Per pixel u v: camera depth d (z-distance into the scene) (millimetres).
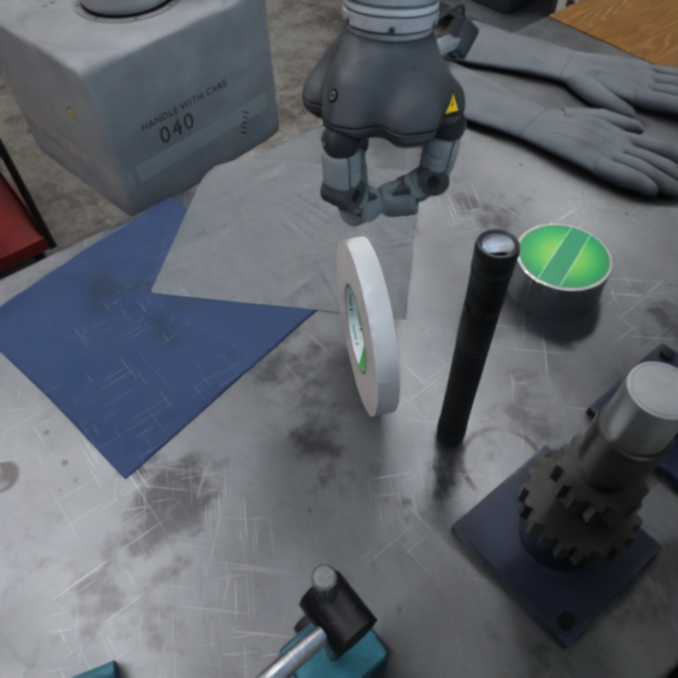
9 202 1945
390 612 482
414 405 596
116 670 454
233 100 1093
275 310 672
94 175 1075
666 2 1084
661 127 862
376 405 511
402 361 628
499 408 592
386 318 473
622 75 891
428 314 665
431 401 598
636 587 489
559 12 1069
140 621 482
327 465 560
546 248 653
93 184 1110
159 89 967
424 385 610
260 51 1079
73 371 628
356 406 597
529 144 844
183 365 630
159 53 933
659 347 617
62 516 536
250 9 1015
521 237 665
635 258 709
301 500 540
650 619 475
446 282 693
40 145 1186
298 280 697
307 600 300
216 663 463
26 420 595
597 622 474
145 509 538
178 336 652
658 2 1084
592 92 882
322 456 565
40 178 2233
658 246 720
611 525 407
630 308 664
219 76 1041
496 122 847
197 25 957
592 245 655
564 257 645
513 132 839
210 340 648
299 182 803
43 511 539
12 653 470
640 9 1070
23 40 931
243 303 679
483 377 614
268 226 754
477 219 755
